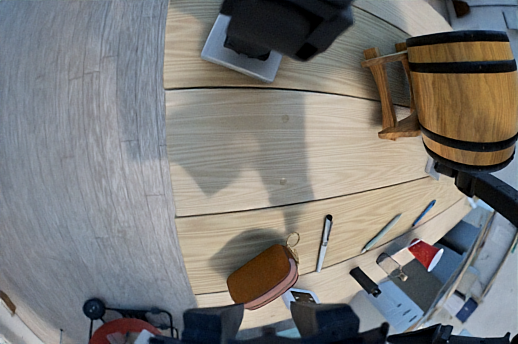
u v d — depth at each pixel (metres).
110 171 0.853
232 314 0.136
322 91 0.271
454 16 1.185
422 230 0.496
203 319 0.110
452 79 0.131
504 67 0.069
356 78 0.280
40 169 0.694
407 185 0.392
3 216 0.583
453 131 0.157
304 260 0.349
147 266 1.042
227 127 0.247
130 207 0.929
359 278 0.377
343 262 0.389
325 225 0.331
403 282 0.960
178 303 1.182
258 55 0.205
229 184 0.267
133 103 0.811
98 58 0.686
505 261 0.747
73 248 0.861
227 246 0.293
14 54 0.406
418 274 0.802
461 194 0.588
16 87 0.495
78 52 0.631
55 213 0.780
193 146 0.241
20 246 0.680
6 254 0.603
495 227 1.078
